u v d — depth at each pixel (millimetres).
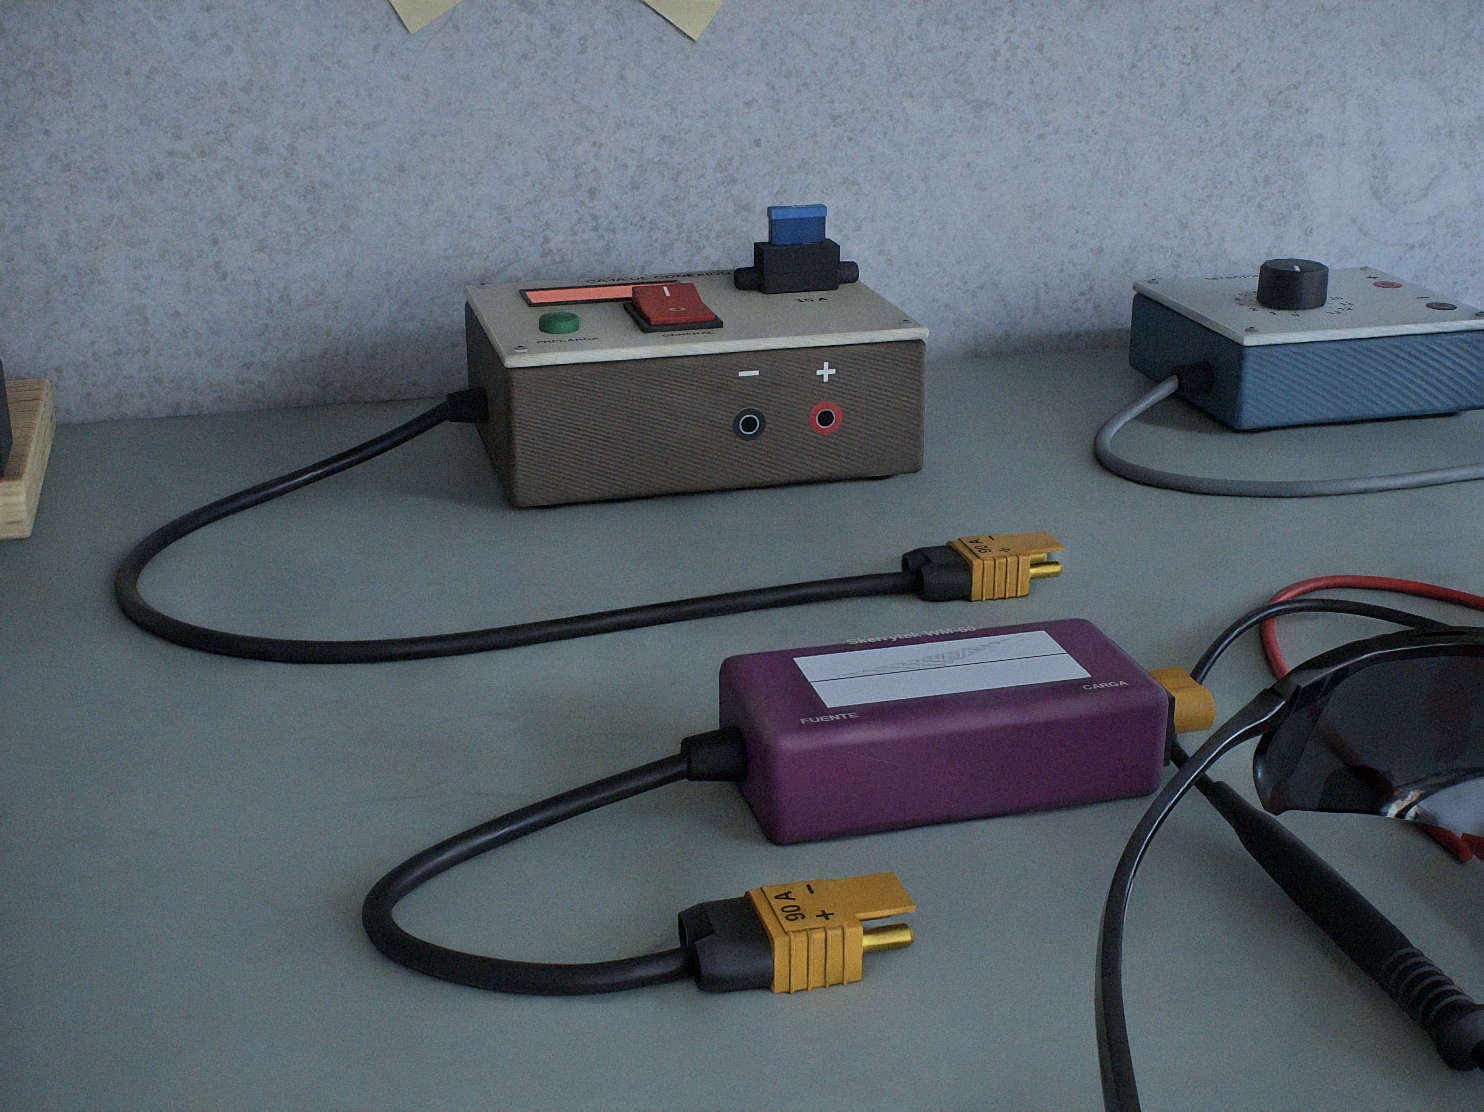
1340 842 393
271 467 620
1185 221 753
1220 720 447
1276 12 732
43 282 651
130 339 665
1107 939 293
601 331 582
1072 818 403
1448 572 534
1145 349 703
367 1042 330
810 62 693
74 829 399
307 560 543
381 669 474
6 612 507
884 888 355
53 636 493
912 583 516
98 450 637
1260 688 463
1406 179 772
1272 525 569
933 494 595
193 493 596
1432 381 658
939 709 392
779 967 341
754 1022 335
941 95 710
